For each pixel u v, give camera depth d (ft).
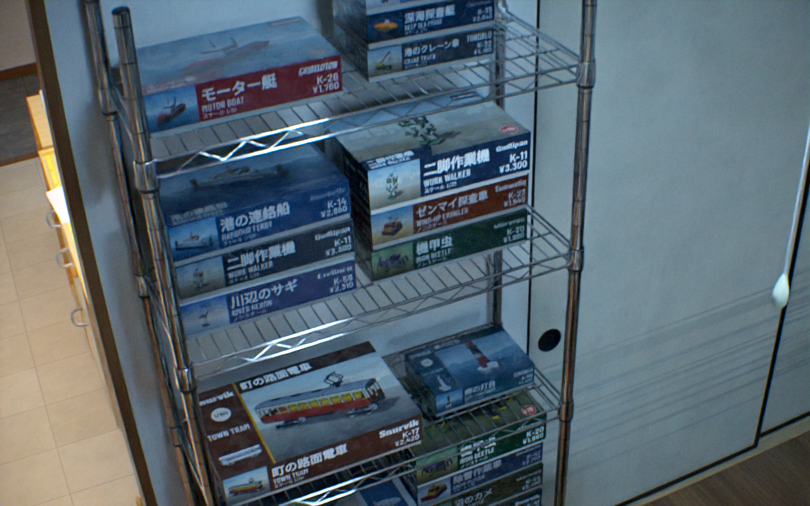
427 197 5.790
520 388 7.032
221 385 6.856
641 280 8.440
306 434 6.285
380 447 6.430
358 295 7.037
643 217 8.089
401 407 6.497
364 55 5.276
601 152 7.546
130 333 6.317
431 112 5.270
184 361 5.287
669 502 9.999
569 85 7.101
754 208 8.681
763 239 8.946
